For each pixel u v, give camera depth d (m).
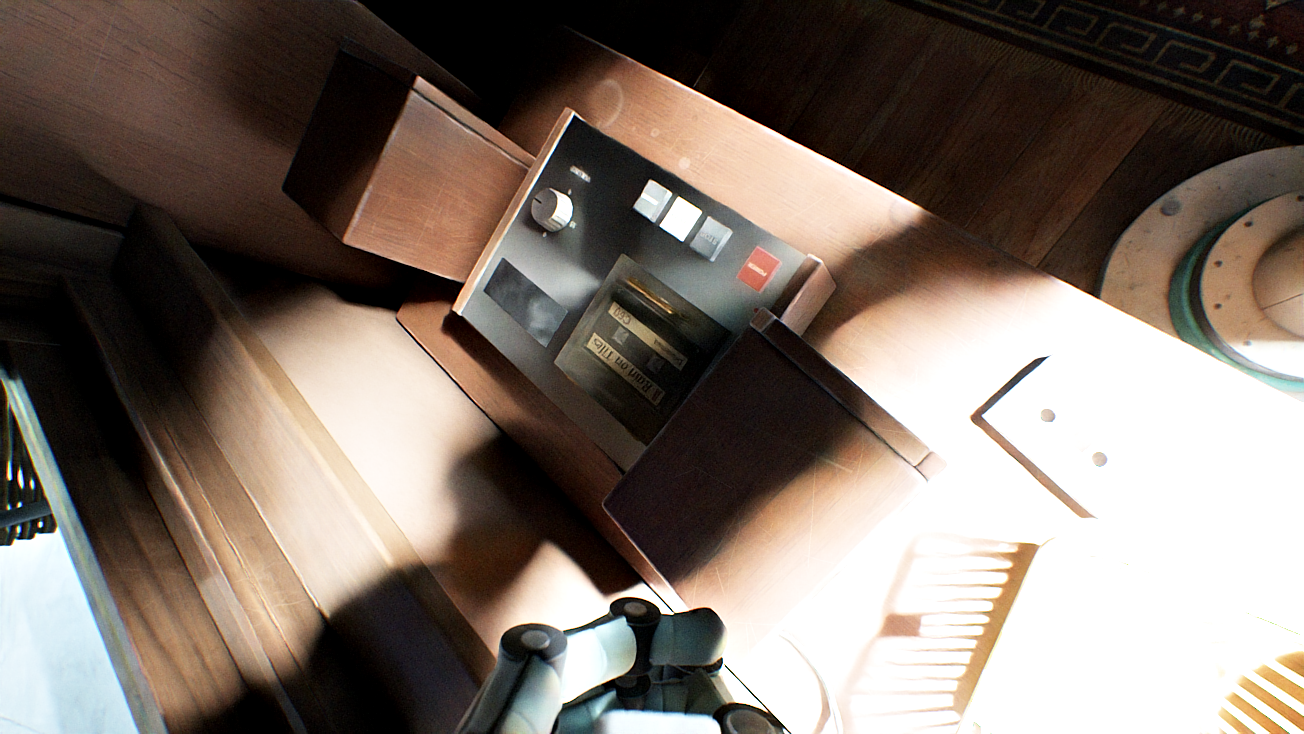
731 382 0.299
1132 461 0.370
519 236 0.540
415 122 0.452
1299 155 0.865
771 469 0.286
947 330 0.437
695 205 0.458
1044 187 1.056
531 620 0.410
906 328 0.450
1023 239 1.065
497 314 0.545
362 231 0.467
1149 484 0.366
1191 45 0.971
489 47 1.753
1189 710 0.354
